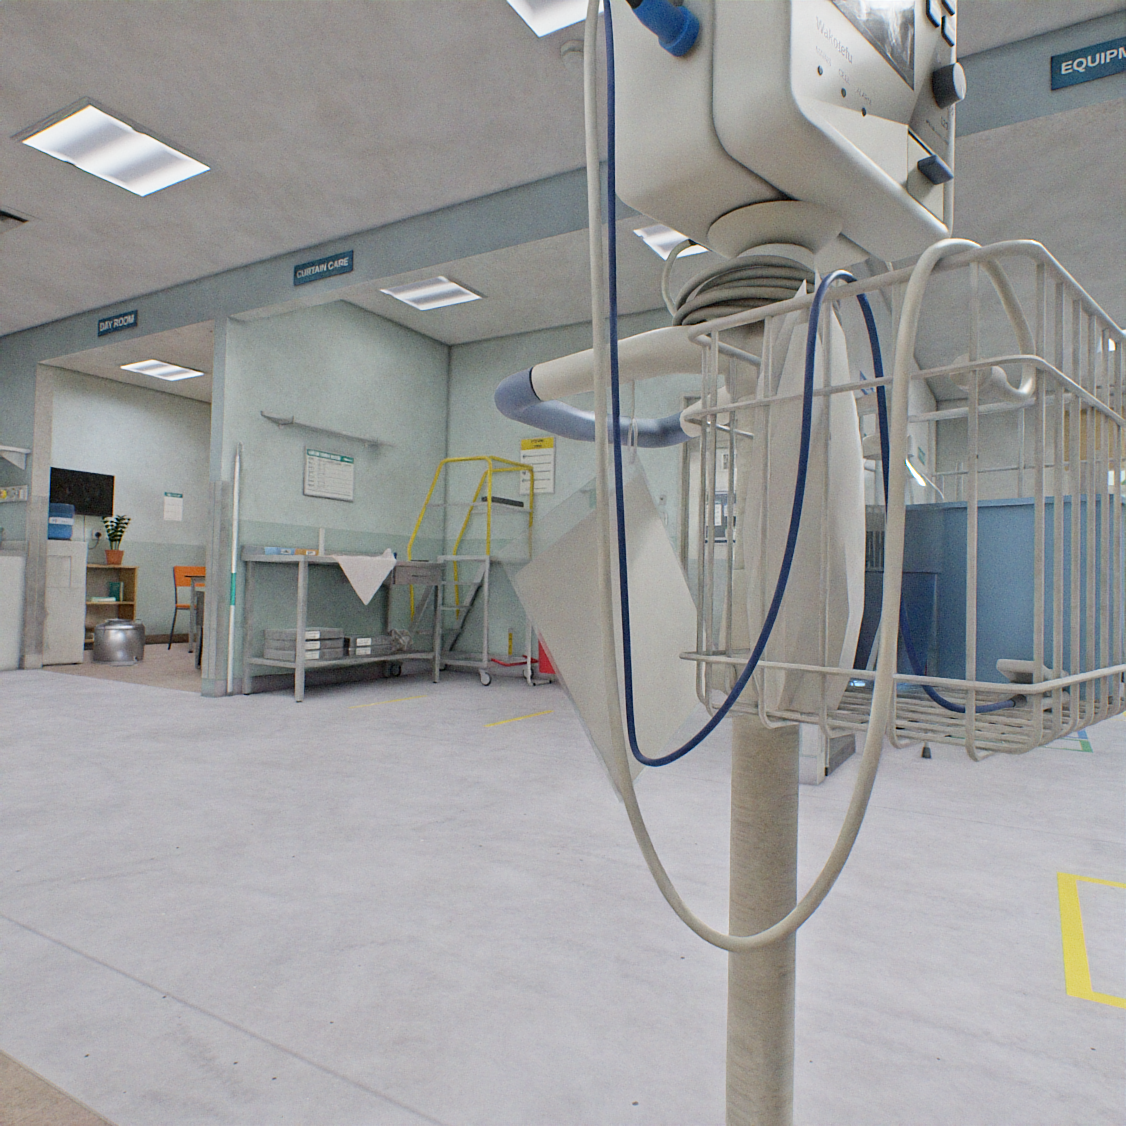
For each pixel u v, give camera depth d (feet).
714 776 9.885
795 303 1.365
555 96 9.894
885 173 1.775
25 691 15.699
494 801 8.505
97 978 4.567
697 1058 3.924
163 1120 3.385
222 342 15.733
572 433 2.414
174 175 11.991
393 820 7.740
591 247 1.486
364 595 16.355
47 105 10.335
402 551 20.059
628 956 4.995
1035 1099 3.665
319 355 17.701
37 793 8.399
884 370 17.536
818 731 9.584
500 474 20.598
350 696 16.059
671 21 1.590
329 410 17.961
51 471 24.381
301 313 17.261
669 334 1.884
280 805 8.164
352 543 18.591
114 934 5.133
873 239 2.002
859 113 1.687
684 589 2.096
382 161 11.516
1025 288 16.687
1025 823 8.145
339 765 10.004
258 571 16.348
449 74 9.516
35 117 10.613
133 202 12.957
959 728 1.416
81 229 14.013
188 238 14.280
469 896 5.896
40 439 19.515
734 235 1.920
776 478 1.482
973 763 11.016
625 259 15.692
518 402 2.106
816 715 1.519
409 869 6.424
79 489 25.098
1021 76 8.690
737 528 1.949
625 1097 3.610
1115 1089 3.754
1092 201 12.973
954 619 1.879
